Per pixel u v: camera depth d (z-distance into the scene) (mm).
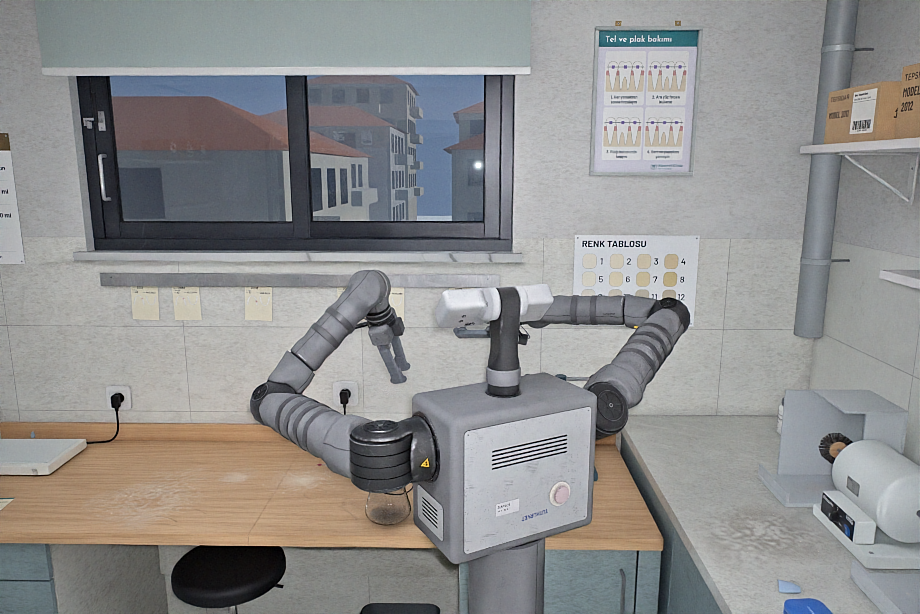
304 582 2505
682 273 2248
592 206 2214
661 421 2290
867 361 1975
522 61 2070
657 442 2114
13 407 2392
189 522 1832
